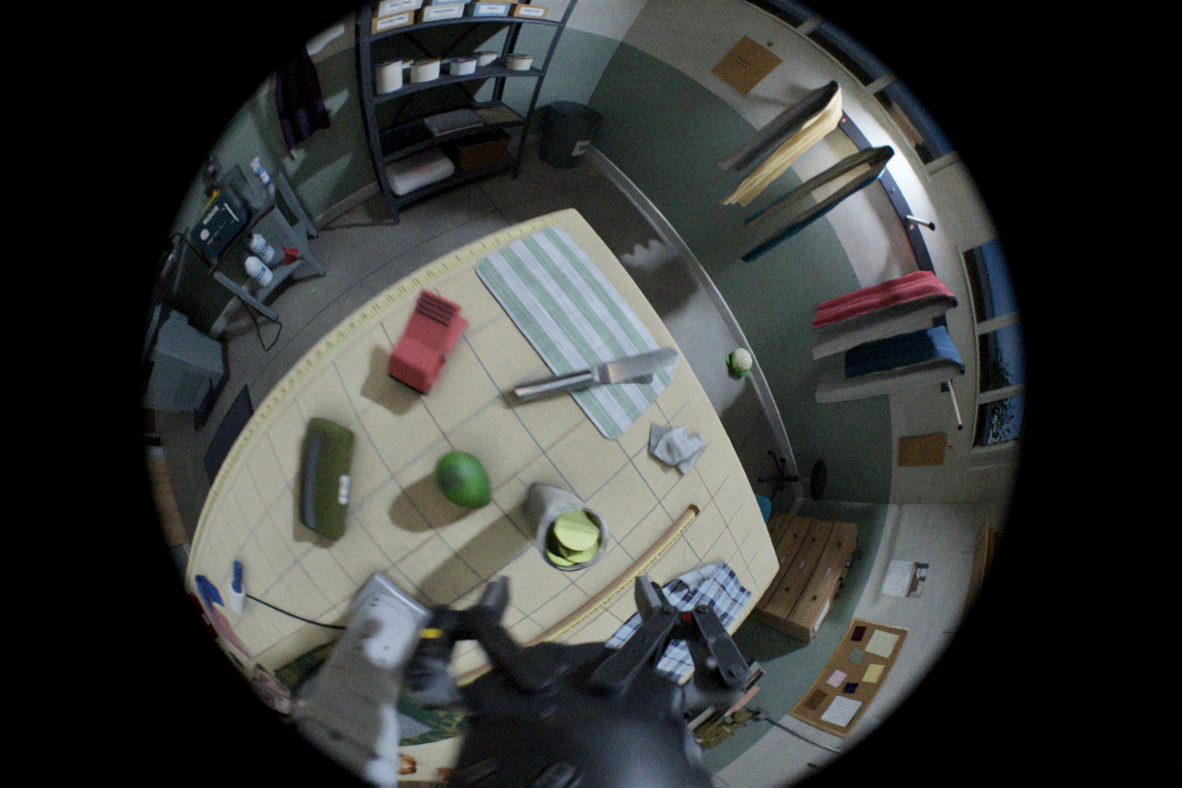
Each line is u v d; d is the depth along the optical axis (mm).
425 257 1127
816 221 830
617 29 457
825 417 1440
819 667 452
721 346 1787
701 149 1058
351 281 952
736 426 1735
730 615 455
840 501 1518
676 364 425
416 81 339
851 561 831
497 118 846
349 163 646
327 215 819
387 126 613
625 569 377
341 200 830
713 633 72
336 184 696
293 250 605
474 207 1259
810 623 681
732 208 1222
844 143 353
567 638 320
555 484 361
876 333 636
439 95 628
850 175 463
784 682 546
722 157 1004
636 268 1597
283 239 578
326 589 186
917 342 488
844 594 800
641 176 1539
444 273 342
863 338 714
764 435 1871
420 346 276
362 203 974
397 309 310
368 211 994
